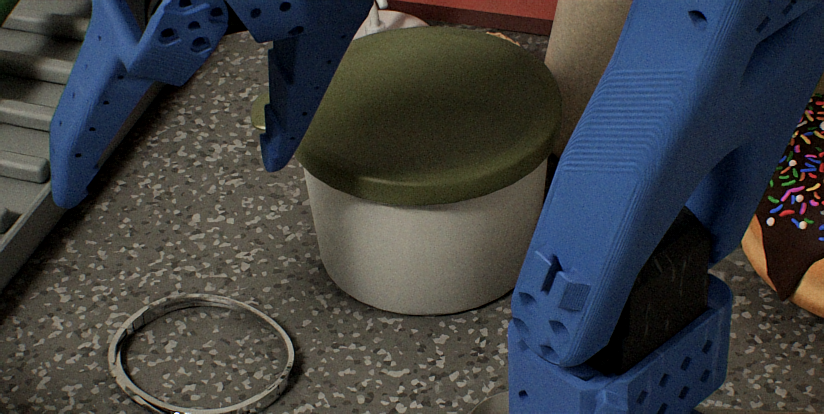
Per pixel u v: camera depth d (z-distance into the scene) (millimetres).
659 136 382
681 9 366
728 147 407
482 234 619
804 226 603
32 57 752
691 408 479
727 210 449
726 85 378
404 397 610
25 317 648
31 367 628
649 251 417
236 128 729
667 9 369
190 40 500
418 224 610
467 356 624
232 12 508
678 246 448
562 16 667
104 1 519
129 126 723
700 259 454
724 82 376
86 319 646
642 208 396
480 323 637
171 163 714
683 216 455
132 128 732
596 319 426
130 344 635
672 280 449
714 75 372
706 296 465
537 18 766
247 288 655
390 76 643
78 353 633
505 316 639
